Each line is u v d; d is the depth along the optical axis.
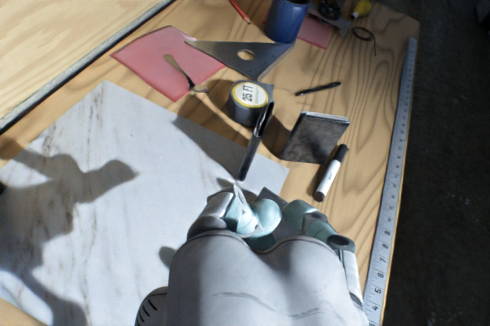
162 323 0.161
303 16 0.750
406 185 1.891
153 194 0.485
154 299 0.172
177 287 0.149
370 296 0.466
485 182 2.070
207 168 0.533
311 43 0.822
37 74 0.531
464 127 2.369
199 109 0.607
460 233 1.775
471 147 2.249
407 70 0.852
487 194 2.009
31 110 0.554
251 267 0.151
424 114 2.342
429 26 3.261
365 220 0.546
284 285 0.149
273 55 0.735
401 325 1.399
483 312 1.522
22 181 0.450
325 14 0.849
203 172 0.527
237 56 0.707
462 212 1.870
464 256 1.690
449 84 2.678
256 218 0.259
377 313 0.454
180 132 0.563
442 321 1.450
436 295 1.521
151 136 0.545
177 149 0.542
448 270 1.617
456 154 2.164
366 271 0.492
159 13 0.755
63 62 0.575
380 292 0.473
